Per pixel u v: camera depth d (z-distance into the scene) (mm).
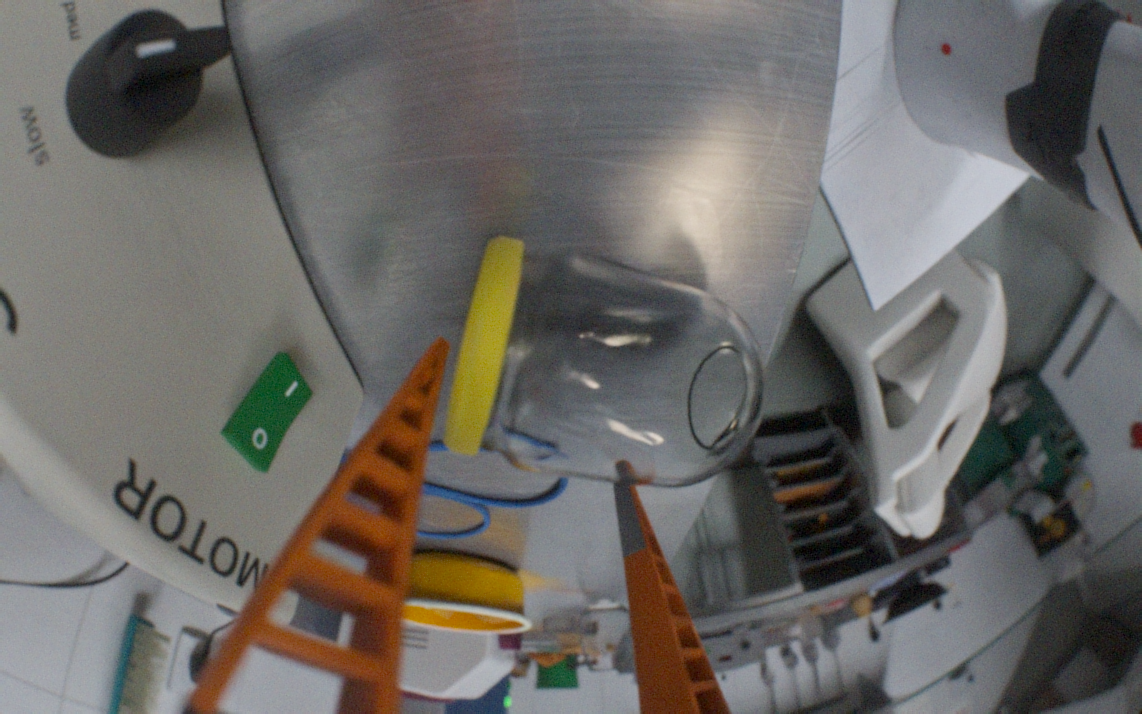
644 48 97
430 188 129
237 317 103
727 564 1123
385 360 185
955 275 694
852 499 1315
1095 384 911
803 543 1250
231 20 74
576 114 113
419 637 455
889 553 1024
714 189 129
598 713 1211
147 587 251
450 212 136
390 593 51
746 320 171
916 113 163
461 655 437
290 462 126
